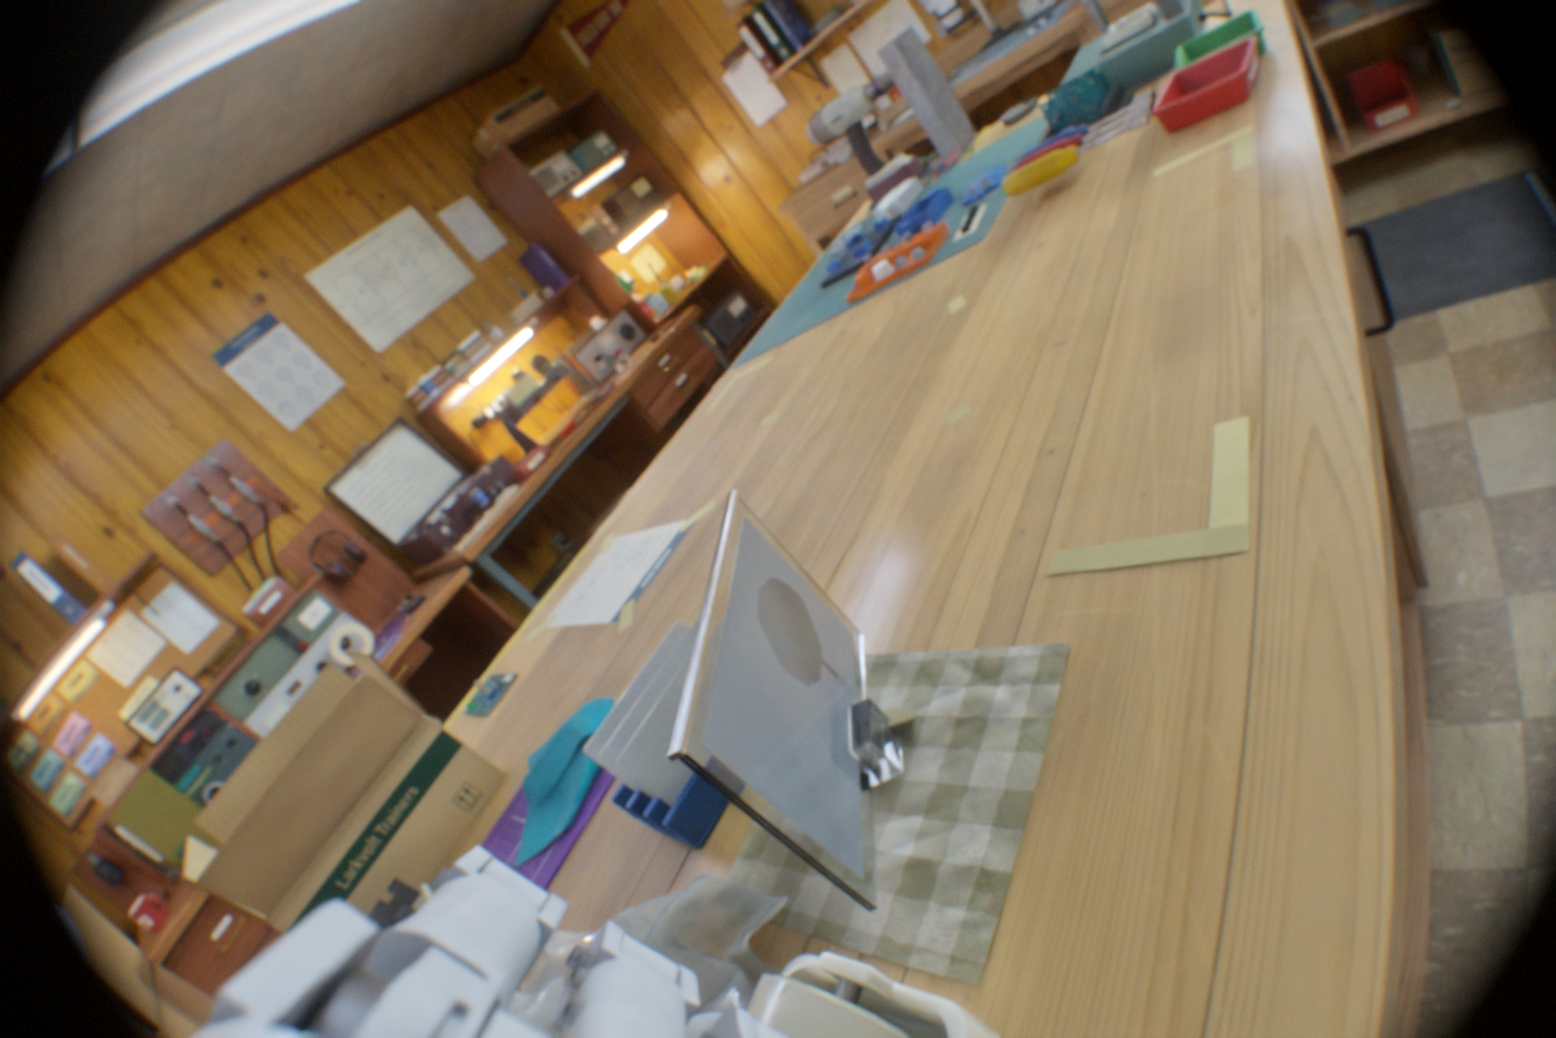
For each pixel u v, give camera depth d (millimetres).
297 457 2666
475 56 3198
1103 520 390
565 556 2982
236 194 2488
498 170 3210
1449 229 1623
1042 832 281
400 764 577
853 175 2633
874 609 464
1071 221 742
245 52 1761
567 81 3610
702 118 3473
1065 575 378
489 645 2827
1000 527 443
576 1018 71
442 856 588
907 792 338
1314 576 282
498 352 3117
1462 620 1022
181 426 2396
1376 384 818
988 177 1074
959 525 473
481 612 2559
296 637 2300
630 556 853
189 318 2452
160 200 2047
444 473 3007
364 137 2982
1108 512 392
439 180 3236
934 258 949
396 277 3035
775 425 868
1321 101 2231
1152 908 233
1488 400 1243
